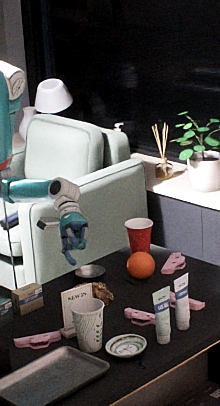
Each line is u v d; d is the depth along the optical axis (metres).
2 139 2.573
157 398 2.568
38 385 2.058
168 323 2.192
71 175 4.143
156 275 2.565
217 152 4.187
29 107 4.982
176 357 2.145
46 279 3.909
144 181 4.216
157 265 2.626
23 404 1.987
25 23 5.076
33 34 5.073
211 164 4.073
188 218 4.178
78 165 4.119
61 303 2.442
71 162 4.132
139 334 2.258
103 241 4.090
